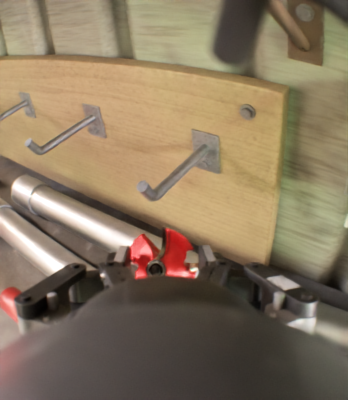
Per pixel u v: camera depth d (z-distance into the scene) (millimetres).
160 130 291
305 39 170
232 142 255
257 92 216
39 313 136
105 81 290
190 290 92
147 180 346
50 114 375
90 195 437
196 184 307
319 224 277
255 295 181
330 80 197
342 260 300
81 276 176
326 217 268
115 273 159
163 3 229
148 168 333
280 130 224
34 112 393
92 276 181
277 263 340
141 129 304
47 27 330
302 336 50
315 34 176
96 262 365
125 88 282
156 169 327
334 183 244
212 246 352
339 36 173
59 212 379
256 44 219
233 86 223
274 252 332
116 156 351
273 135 230
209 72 237
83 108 329
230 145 258
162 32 247
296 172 260
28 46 351
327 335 244
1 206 389
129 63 268
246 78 225
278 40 201
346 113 204
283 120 222
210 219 327
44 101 366
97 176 397
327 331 245
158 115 281
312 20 171
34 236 349
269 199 268
